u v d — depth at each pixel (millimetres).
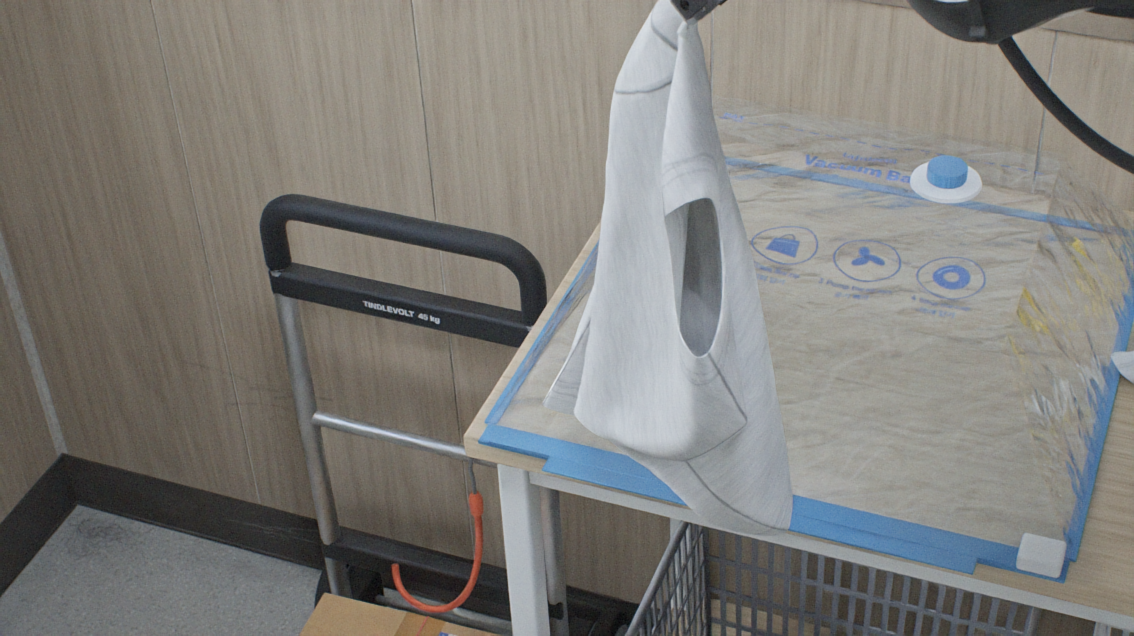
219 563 2315
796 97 1603
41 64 1921
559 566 1921
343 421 1904
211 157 1916
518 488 1392
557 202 1780
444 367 1987
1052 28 1468
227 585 2284
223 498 2283
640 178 1039
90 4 1842
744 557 2002
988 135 1556
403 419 2066
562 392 1139
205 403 2179
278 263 1777
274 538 2296
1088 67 1483
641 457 1180
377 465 2134
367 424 1898
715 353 1034
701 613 1932
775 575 1884
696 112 982
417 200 1846
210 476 2267
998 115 1541
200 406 2187
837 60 1565
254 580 2289
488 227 1834
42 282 2149
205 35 1811
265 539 2305
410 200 1850
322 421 1911
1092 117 1510
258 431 2176
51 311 2177
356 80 1776
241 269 2008
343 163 1852
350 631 1996
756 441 1155
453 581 1997
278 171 1893
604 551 2082
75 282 2126
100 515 2390
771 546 1862
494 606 2218
